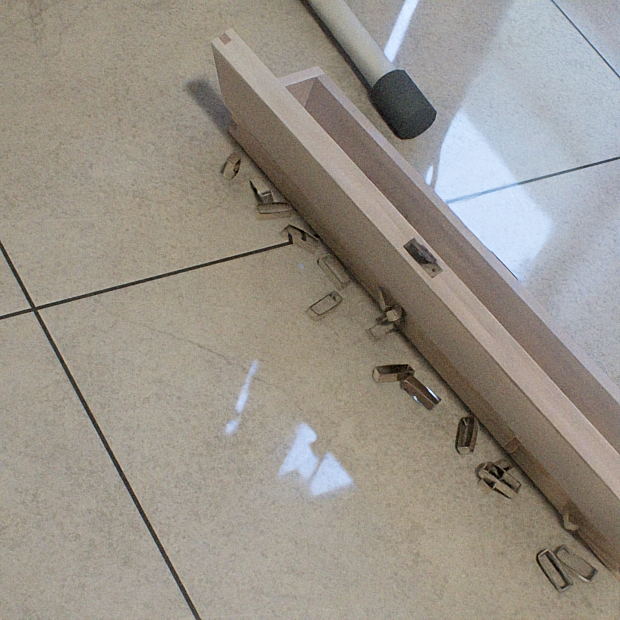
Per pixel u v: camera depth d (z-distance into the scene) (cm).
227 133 98.8
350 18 107.0
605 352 95.8
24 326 82.6
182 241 90.8
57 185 90.7
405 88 102.7
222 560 76.3
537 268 99.3
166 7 105.9
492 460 86.6
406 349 90.5
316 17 110.7
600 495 76.8
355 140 98.4
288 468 81.6
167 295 87.4
